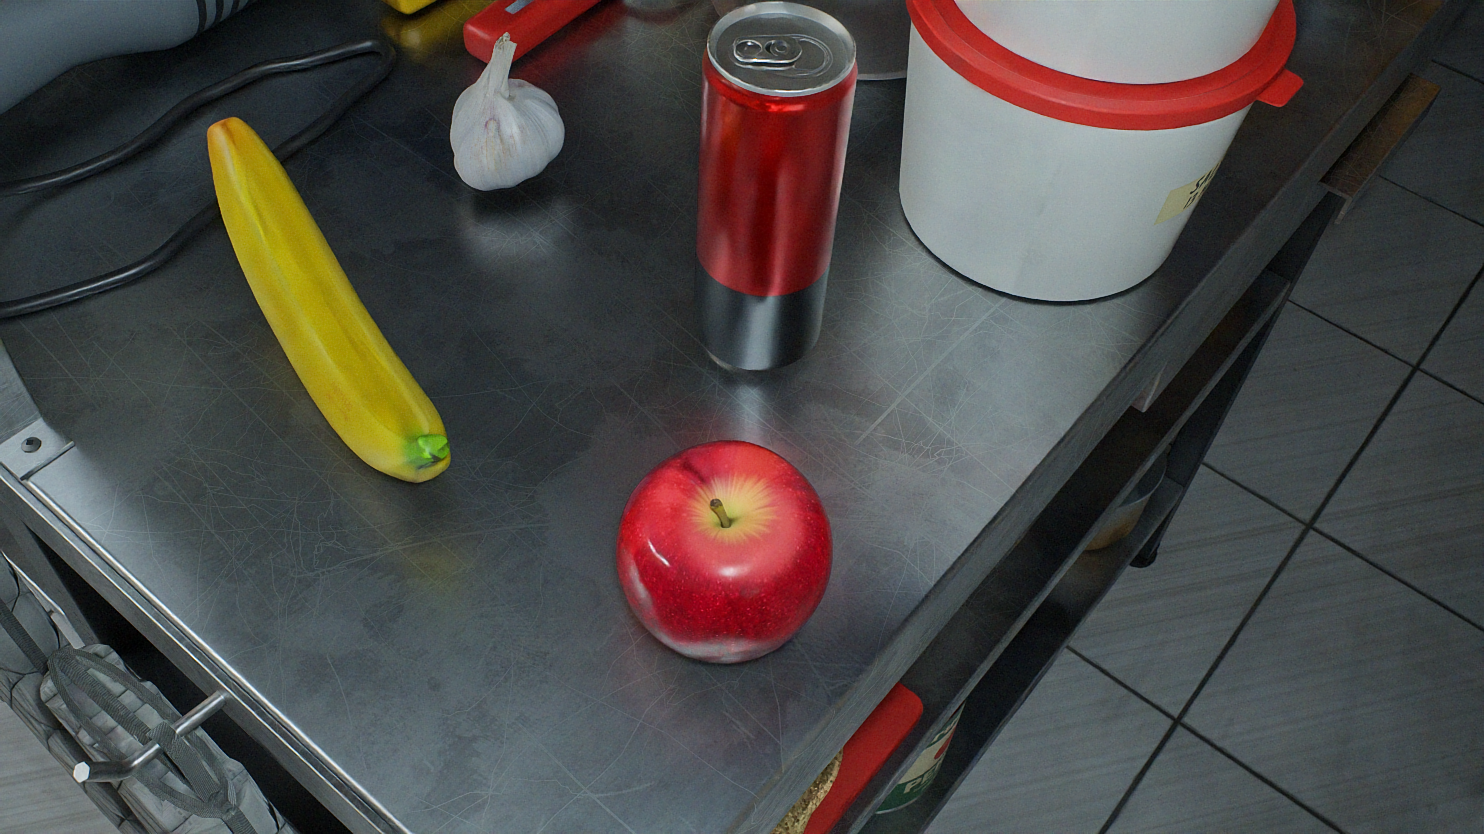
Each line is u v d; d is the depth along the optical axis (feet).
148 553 1.734
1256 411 5.858
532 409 1.910
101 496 1.784
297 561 1.738
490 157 2.076
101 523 1.759
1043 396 1.971
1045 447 1.913
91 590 3.049
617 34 2.451
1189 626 5.176
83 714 1.811
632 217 2.160
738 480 1.579
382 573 1.733
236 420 1.872
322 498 1.800
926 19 1.846
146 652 3.242
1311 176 2.439
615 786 1.573
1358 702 5.011
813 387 1.960
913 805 4.092
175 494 1.792
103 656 1.914
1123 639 5.127
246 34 2.398
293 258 1.839
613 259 2.100
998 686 4.354
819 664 1.684
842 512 1.827
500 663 1.663
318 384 1.805
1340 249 6.515
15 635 2.102
